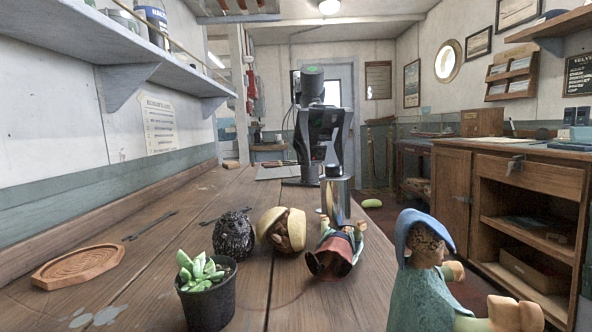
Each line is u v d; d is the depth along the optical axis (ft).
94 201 1.708
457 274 0.514
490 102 6.295
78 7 1.033
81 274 1.084
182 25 3.423
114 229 1.701
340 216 1.416
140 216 1.937
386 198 10.644
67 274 1.120
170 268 1.172
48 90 1.431
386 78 11.537
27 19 1.073
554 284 4.069
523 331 0.326
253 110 9.390
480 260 5.102
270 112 11.562
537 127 5.148
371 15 8.690
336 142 1.784
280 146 8.333
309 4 7.608
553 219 4.683
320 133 1.850
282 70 11.311
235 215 1.194
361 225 1.149
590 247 3.112
